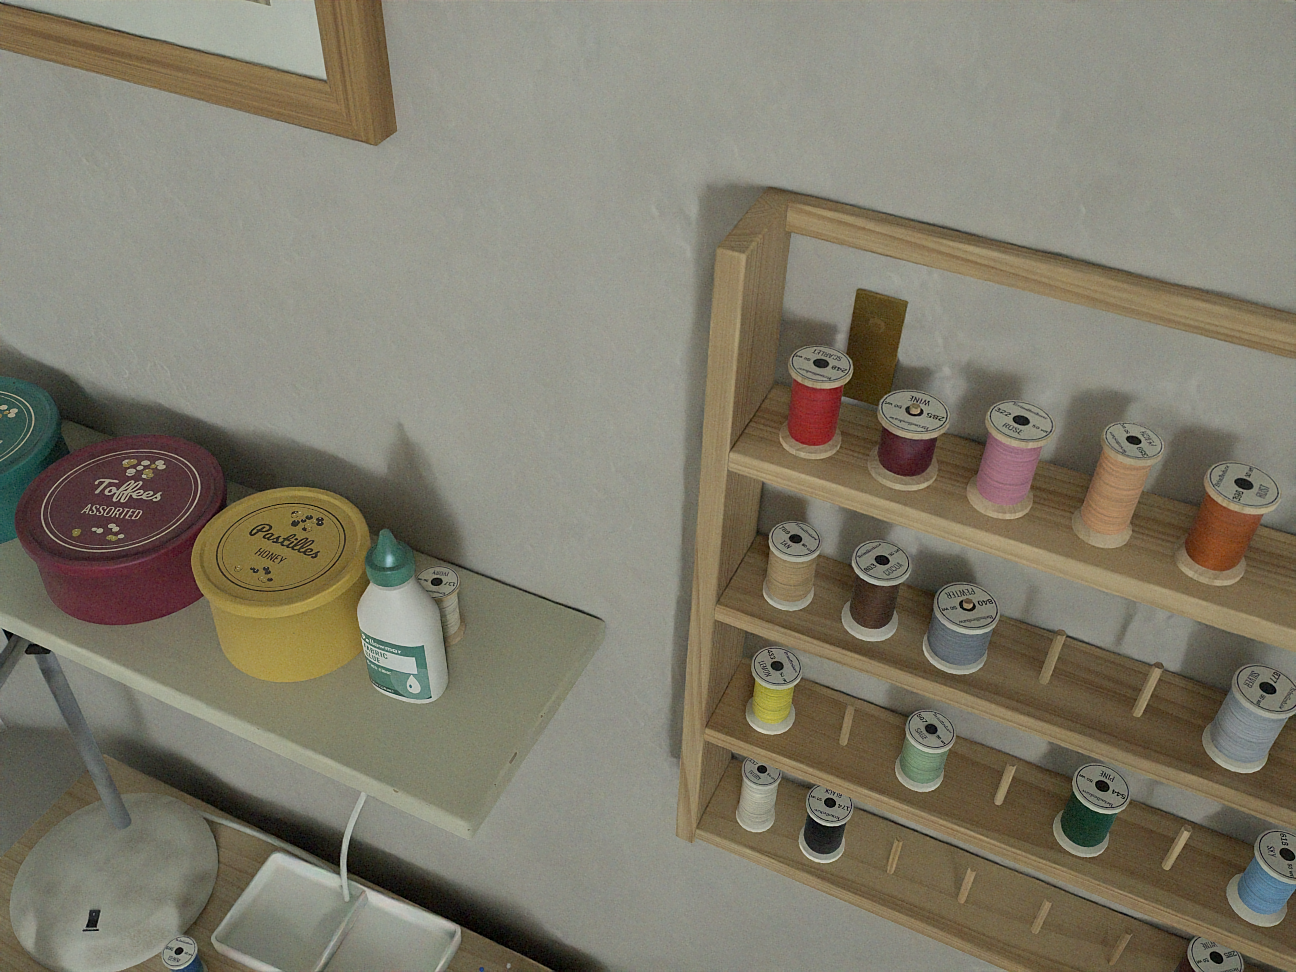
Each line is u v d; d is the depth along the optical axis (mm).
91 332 846
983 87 476
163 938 1074
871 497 546
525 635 775
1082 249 498
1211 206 466
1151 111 454
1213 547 501
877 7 475
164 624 775
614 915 1031
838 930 892
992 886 750
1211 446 526
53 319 856
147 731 1232
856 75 495
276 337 760
